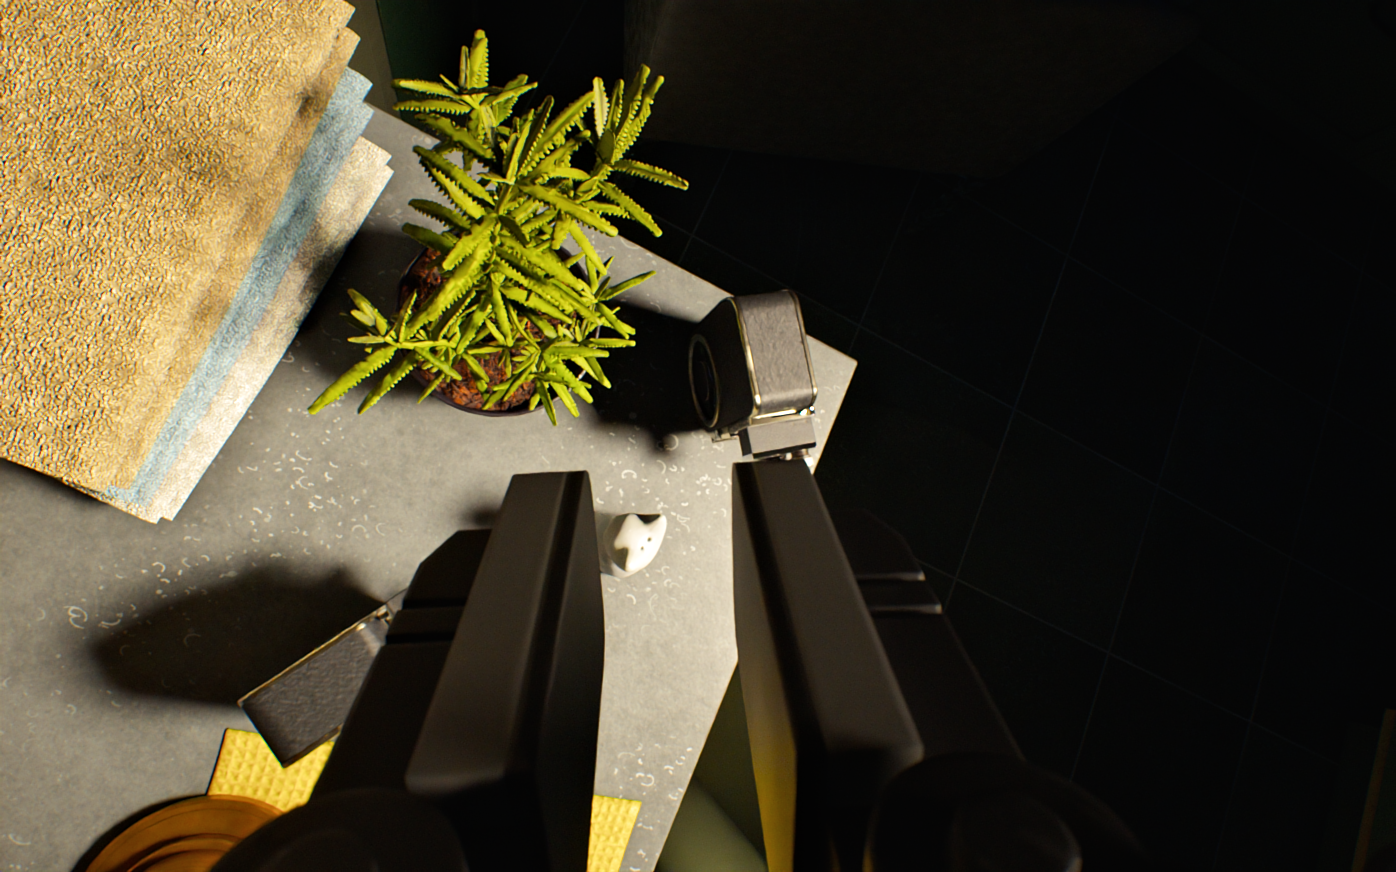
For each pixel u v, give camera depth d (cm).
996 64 104.9
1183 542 176.6
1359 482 191.4
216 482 48.4
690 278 57.7
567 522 6.2
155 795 45.6
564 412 54.2
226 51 36.0
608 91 156.8
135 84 34.7
